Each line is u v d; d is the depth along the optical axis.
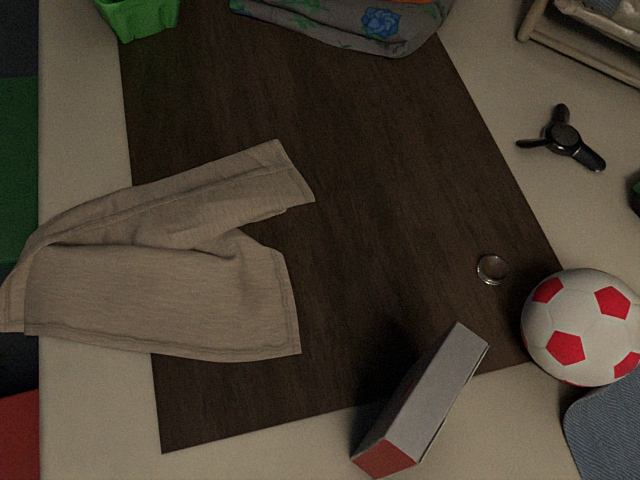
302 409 0.315
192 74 0.446
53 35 0.458
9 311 0.359
